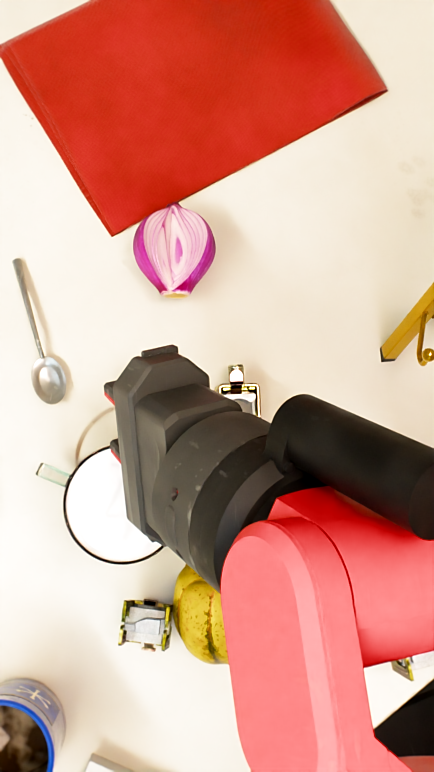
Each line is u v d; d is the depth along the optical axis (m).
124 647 0.665
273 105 0.761
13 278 0.716
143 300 0.721
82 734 0.649
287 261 0.738
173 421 0.441
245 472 0.376
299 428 0.364
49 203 0.732
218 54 0.767
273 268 0.736
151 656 0.665
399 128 0.772
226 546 0.370
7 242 0.722
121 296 0.721
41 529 0.678
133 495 0.494
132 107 0.750
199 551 0.385
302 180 0.755
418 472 0.306
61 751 0.646
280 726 0.304
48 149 0.742
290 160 0.758
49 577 0.671
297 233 0.744
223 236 0.738
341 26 0.770
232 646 0.333
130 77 0.755
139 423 0.468
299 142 0.762
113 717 0.654
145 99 0.752
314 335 0.727
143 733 0.653
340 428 0.347
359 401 0.719
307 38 0.765
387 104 0.776
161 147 0.744
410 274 0.745
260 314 0.727
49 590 0.669
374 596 0.309
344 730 0.286
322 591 0.298
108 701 0.656
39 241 0.725
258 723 0.317
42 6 0.769
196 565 0.396
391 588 0.315
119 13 0.765
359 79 0.758
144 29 0.765
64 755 0.645
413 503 0.305
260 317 0.726
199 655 0.608
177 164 0.742
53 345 0.708
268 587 0.312
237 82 0.763
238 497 0.370
